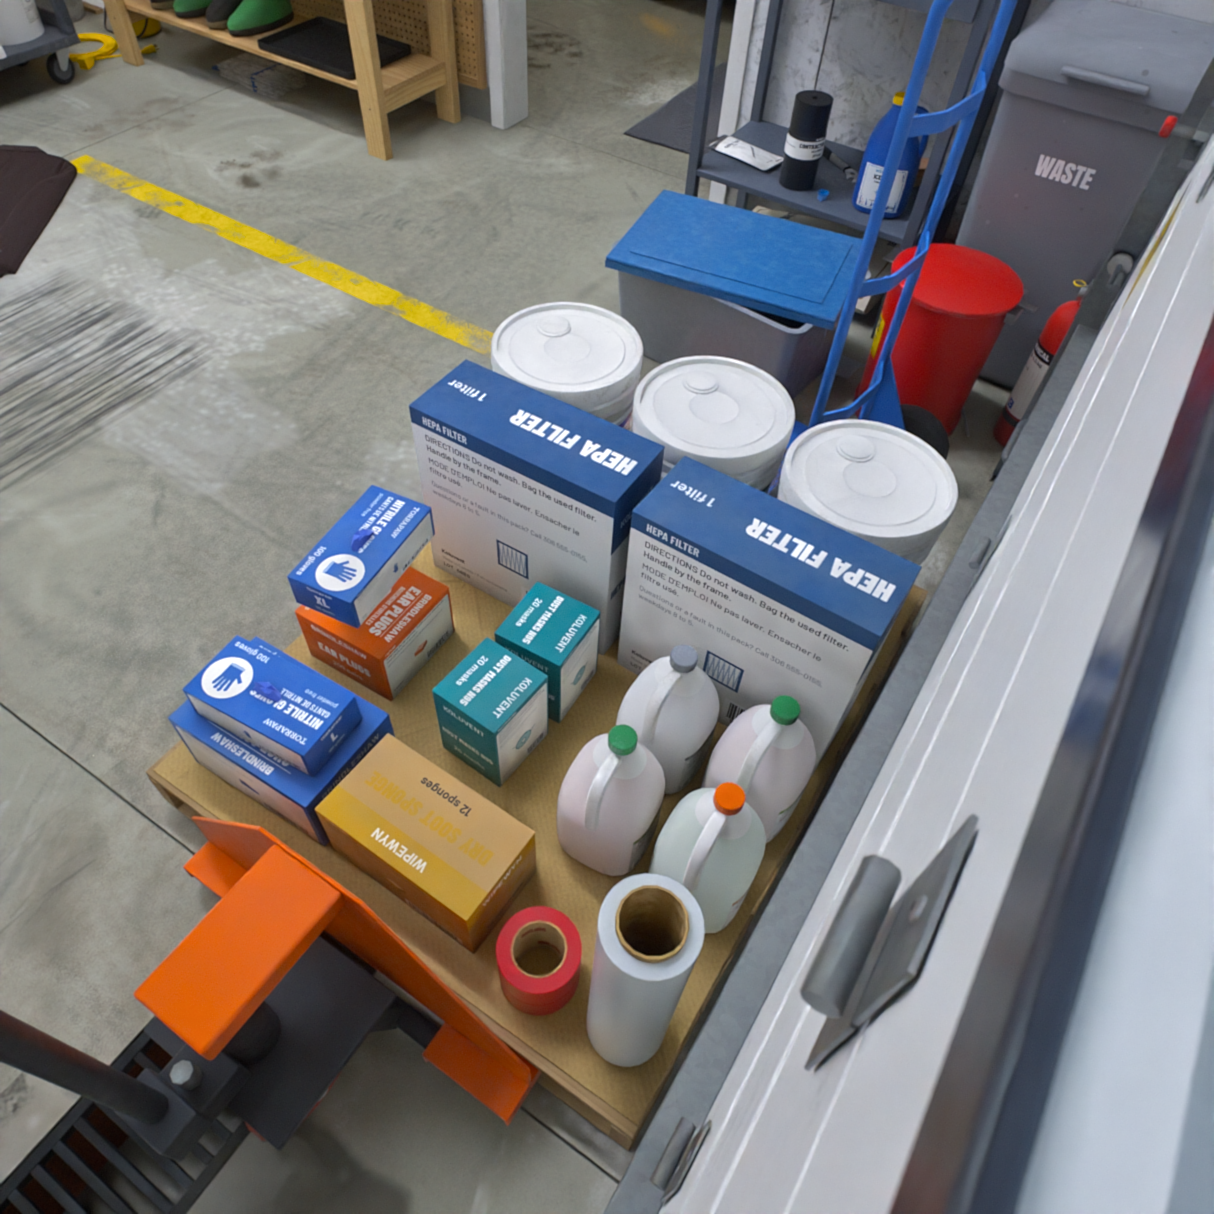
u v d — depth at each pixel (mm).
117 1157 1292
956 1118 135
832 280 2242
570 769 1373
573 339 1779
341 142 3326
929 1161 137
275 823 1491
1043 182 2095
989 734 381
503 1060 1280
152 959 1466
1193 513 207
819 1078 338
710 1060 928
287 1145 1309
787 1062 466
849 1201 204
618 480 1435
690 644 1540
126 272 2725
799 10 2610
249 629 1895
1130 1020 143
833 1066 321
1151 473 322
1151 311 734
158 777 1540
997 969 155
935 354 2142
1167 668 179
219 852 1502
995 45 1546
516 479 1504
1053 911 146
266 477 2188
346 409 2362
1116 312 1497
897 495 1532
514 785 1553
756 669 1477
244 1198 1267
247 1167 1290
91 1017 1407
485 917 1324
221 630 1891
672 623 1530
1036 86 1954
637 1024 1077
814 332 2261
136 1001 1424
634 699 1450
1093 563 343
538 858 1471
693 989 1351
